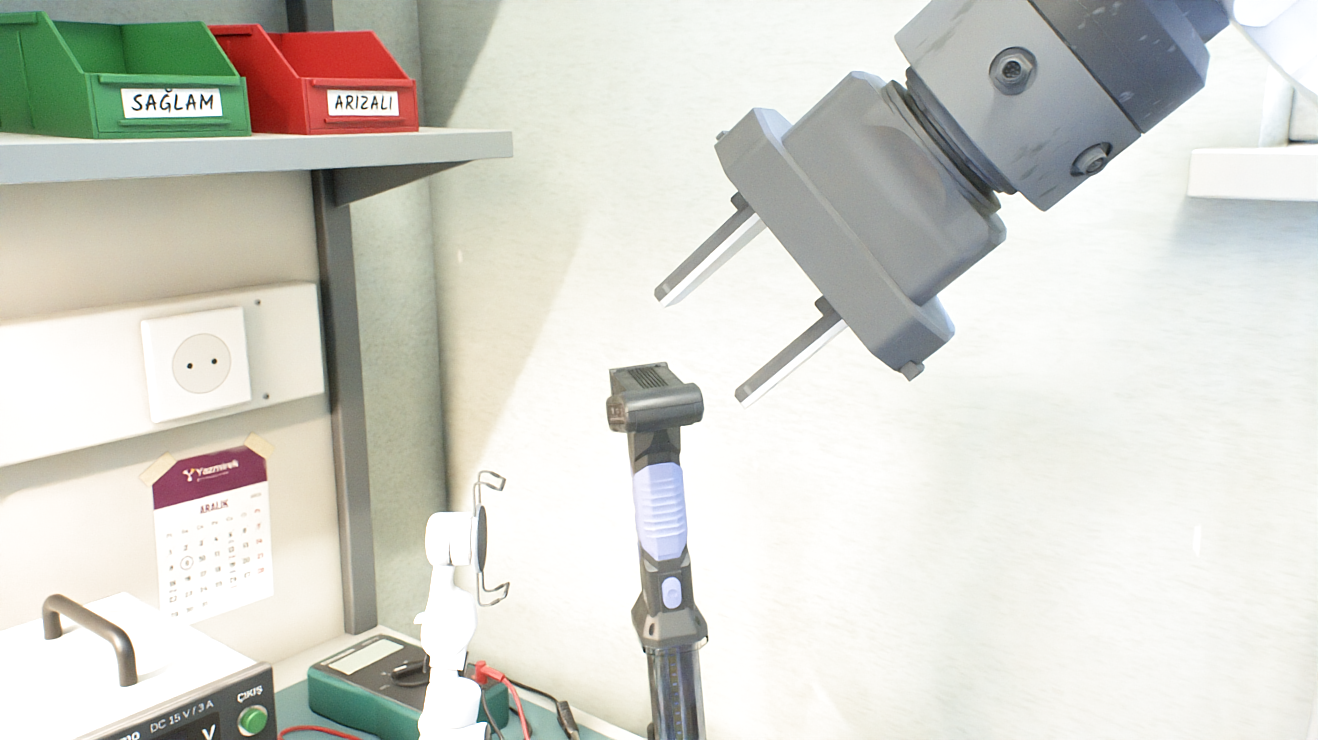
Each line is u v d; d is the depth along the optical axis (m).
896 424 0.951
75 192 0.951
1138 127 0.425
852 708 1.030
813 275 0.458
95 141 0.728
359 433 1.170
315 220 1.116
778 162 0.456
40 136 0.783
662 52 1.032
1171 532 0.831
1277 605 0.798
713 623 1.115
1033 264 0.857
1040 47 0.403
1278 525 0.788
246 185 1.059
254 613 1.125
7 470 0.942
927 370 0.925
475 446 1.290
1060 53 0.402
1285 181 0.723
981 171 0.434
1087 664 0.888
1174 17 0.398
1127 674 0.870
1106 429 0.845
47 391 0.924
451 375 1.294
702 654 1.131
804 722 1.067
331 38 0.967
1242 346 0.781
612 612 1.199
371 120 0.890
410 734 0.978
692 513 1.107
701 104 1.016
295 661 1.154
